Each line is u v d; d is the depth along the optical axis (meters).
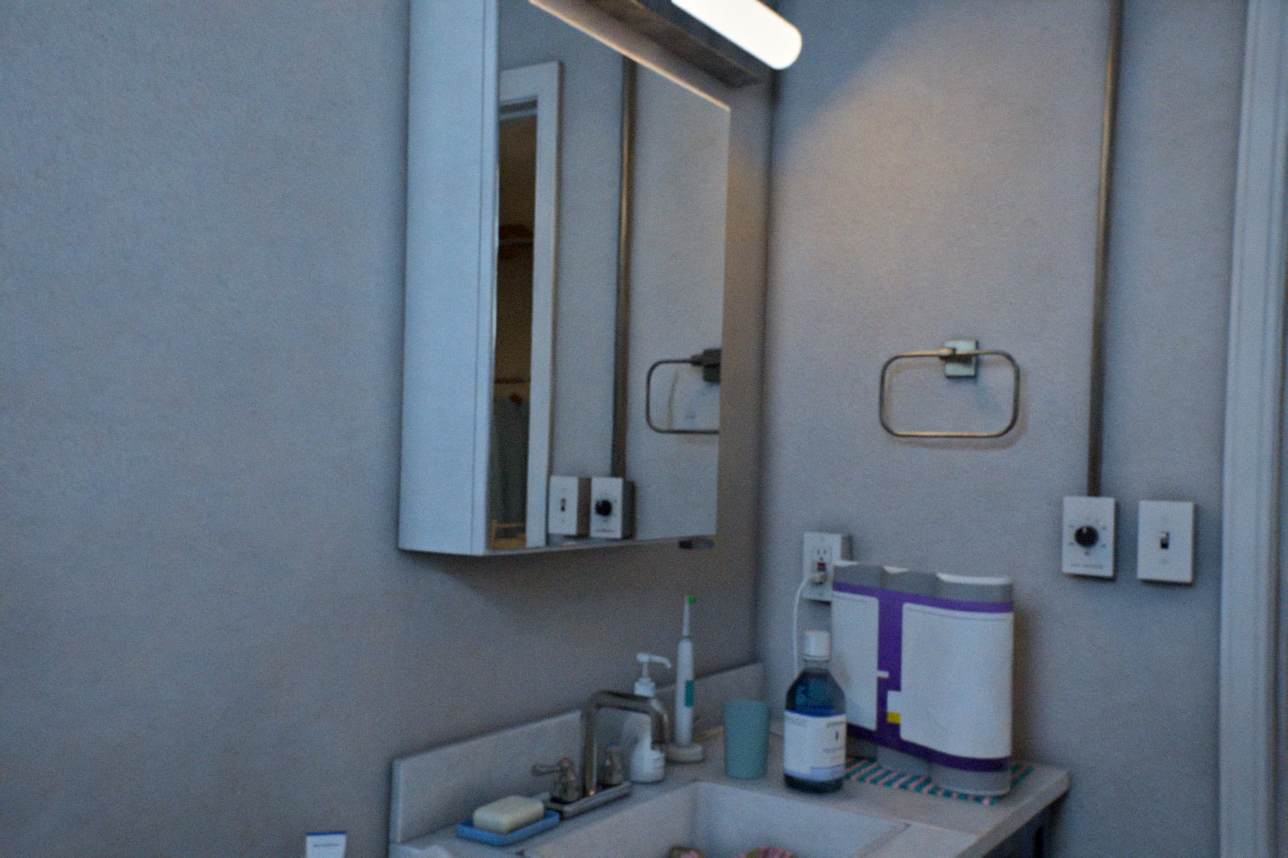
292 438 1.306
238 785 1.262
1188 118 1.851
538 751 1.648
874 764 1.863
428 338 1.419
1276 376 1.780
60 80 1.093
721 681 2.074
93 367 1.118
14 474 1.062
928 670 1.760
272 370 1.282
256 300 1.264
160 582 1.179
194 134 1.203
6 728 1.064
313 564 1.334
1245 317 1.787
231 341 1.240
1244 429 1.784
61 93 1.093
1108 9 1.917
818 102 2.177
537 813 1.496
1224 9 1.832
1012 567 1.972
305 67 1.315
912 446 2.066
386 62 1.413
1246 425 1.784
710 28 1.902
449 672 1.523
